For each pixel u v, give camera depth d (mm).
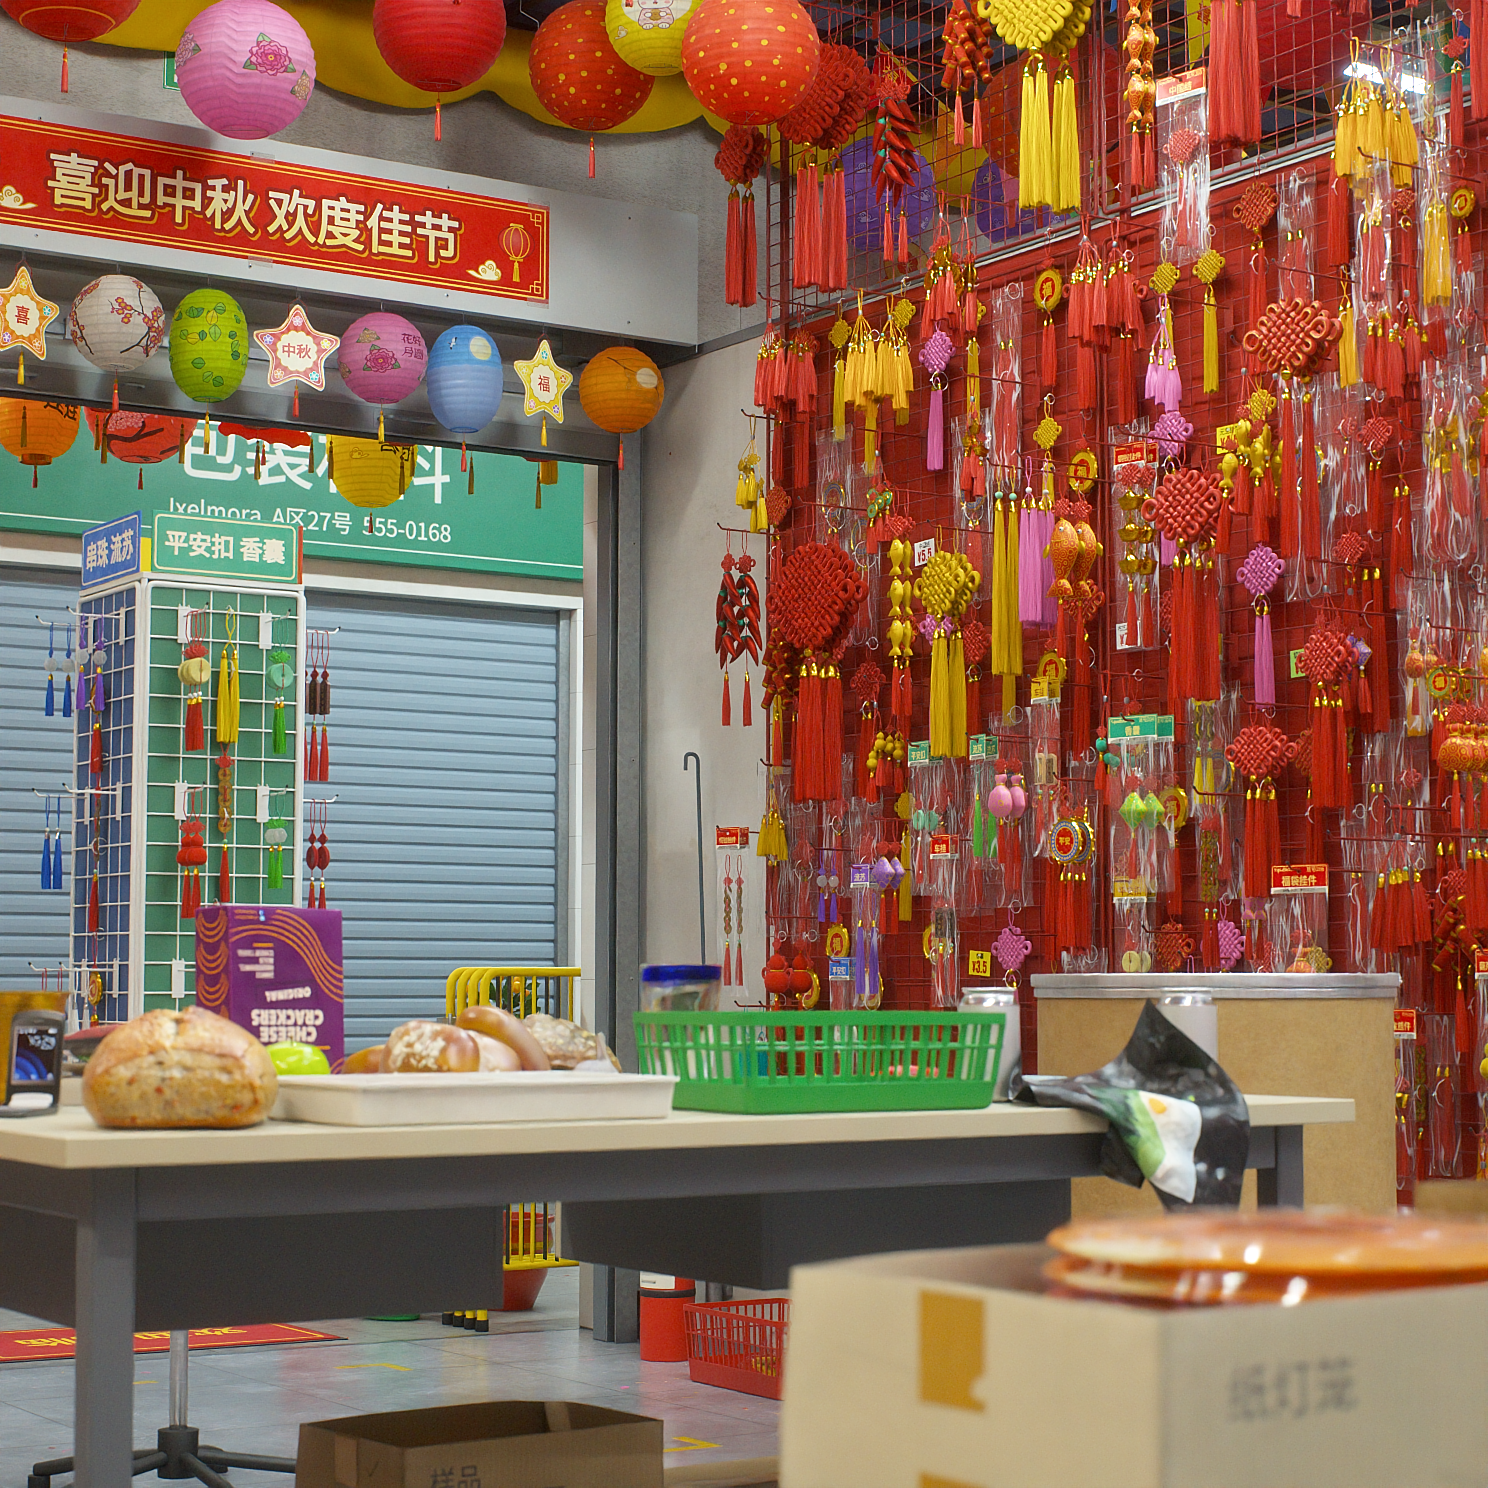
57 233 6209
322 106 6921
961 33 5929
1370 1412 1196
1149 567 5469
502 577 11807
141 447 7311
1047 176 5708
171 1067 2495
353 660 11503
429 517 11535
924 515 6339
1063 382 5959
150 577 4843
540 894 11907
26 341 6166
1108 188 7060
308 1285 2829
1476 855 4712
